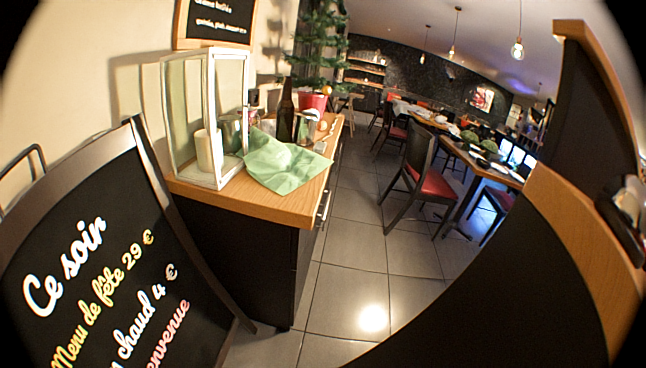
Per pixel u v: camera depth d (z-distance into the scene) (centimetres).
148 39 23.3
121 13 12.8
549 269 6.9
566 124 6.4
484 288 13.8
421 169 120.3
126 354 16.9
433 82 518.3
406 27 309.3
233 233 46.6
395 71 528.6
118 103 22.9
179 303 38.0
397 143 361.6
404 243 145.2
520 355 5.8
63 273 9.6
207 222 46.6
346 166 243.0
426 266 126.8
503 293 11.0
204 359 41.4
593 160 6.0
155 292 31.0
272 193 43.4
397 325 89.5
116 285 21.0
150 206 32.5
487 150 119.1
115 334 16.6
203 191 40.9
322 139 76.8
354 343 80.6
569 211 6.1
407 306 99.9
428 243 147.2
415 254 136.2
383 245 141.6
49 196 8.6
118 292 21.1
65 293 8.7
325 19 68.0
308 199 43.4
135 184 28.4
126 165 25.8
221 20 41.9
